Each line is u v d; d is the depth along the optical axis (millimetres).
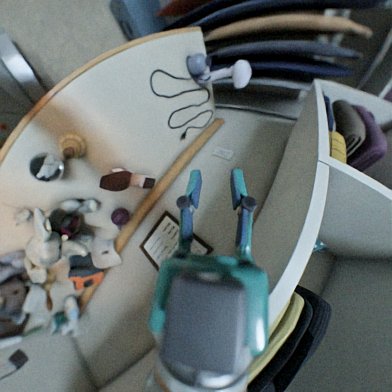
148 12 303
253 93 733
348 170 78
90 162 270
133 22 316
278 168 415
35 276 103
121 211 402
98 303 366
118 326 294
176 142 531
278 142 478
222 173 498
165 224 462
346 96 153
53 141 164
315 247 133
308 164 126
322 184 88
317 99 148
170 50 245
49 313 218
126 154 361
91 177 291
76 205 238
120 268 432
